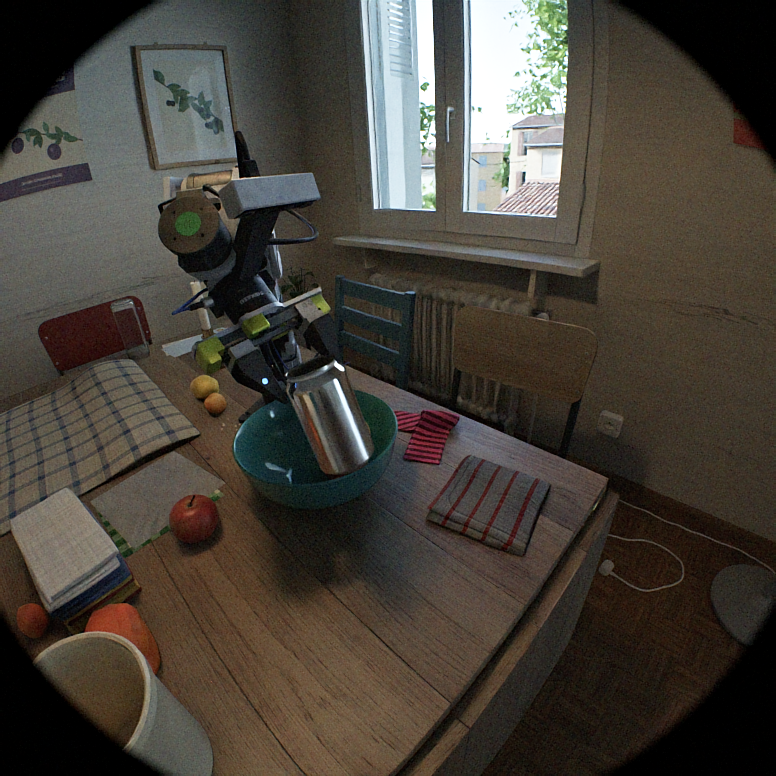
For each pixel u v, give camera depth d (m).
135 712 0.323
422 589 0.464
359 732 0.331
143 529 0.558
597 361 1.435
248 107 1.824
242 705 0.353
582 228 1.292
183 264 0.332
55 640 0.396
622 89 1.029
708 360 1.158
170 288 1.858
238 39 1.662
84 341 1.403
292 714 0.346
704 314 1.120
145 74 1.449
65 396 0.926
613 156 1.131
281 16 1.752
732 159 0.904
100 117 1.399
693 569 1.201
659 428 1.354
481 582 0.467
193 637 0.416
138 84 1.451
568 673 0.976
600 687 0.930
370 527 0.552
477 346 1.130
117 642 0.271
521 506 0.555
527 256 1.376
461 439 0.719
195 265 0.338
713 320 1.107
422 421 0.731
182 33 1.481
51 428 0.805
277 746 0.320
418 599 0.453
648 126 1.026
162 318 1.875
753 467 1.153
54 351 1.331
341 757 0.312
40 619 0.392
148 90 1.485
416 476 0.639
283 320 0.419
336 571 0.492
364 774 0.298
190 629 0.425
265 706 0.353
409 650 0.400
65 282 1.521
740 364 1.091
